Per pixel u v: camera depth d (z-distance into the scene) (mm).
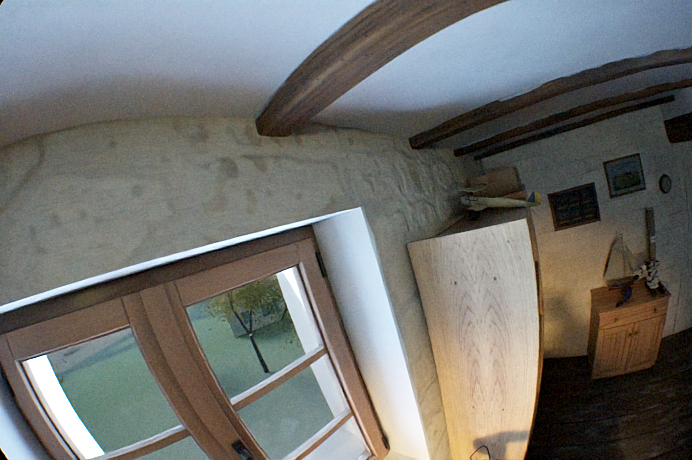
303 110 339
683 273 593
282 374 507
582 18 168
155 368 301
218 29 167
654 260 783
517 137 1287
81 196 169
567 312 1533
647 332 714
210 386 365
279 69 274
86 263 166
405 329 561
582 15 161
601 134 1112
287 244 581
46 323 160
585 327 1399
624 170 1020
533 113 766
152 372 305
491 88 483
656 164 770
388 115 551
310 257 621
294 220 401
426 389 590
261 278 531
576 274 1464
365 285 593
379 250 544
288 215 392
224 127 336
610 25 150
